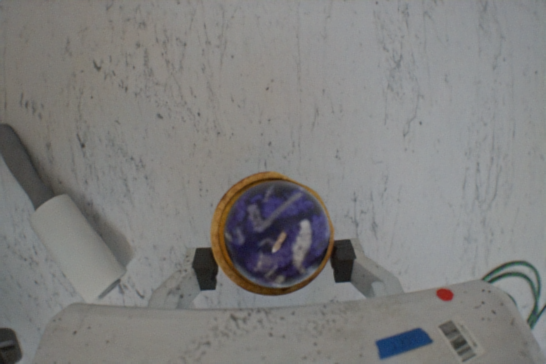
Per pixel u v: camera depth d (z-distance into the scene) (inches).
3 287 11.79
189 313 4.34
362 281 5.58
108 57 10.84
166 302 4.84
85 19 10.51
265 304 12.76
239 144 11.72
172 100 11.29
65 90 10.86
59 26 10.44
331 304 4.41
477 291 4.16
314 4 11.15
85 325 4.01
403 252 12.92
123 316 4.22
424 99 12.00
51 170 11.26
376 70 11.69
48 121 10.97
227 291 12.55
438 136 12.28
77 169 11.35
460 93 12.09
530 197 13.20
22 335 12.23
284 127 11.75
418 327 3.80
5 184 11.14
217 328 4.08
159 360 3.60
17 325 12.13
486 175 12.75
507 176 12.87
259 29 11.15
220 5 10.90
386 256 12.87
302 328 4.03
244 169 11.87
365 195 12.38
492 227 13.20
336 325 4.03
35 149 11.07
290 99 11.62
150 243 12.01
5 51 10.31
